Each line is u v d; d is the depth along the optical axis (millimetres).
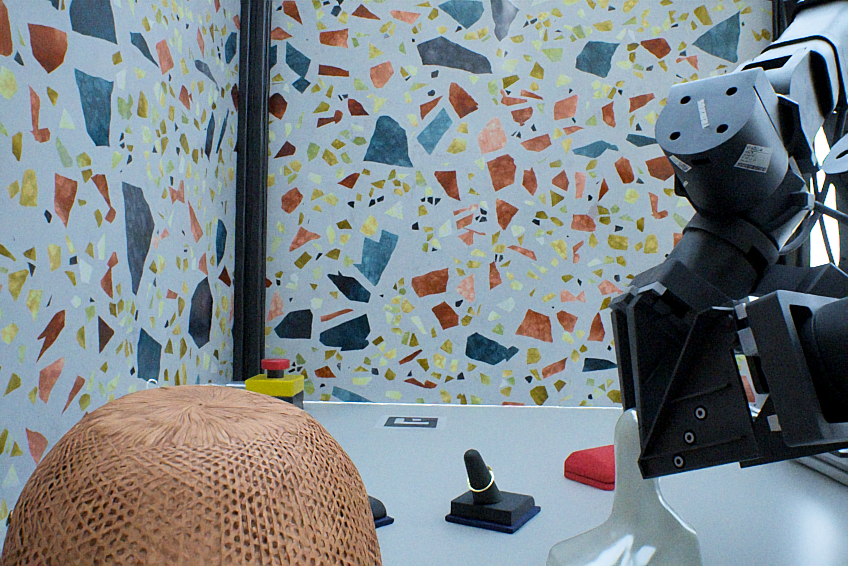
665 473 360
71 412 597
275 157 1085
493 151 1068
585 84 1063
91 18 618
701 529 507
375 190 1076
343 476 282
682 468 353
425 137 1074
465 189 1070
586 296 1059
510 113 1068
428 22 1076
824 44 482
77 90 599
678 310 423
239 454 254
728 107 380
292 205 1082
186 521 230
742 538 487
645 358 425
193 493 235
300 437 278
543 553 459
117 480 237
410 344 1070
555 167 1064
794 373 305
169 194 802
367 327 1074
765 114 381
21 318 525
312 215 1081
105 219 654
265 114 1071
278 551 237
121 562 221
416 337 1070
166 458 243
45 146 553
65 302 587
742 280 421
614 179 1059
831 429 298
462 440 812
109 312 664
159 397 308
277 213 1083
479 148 1070
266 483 248
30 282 536
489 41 1071
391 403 1071
